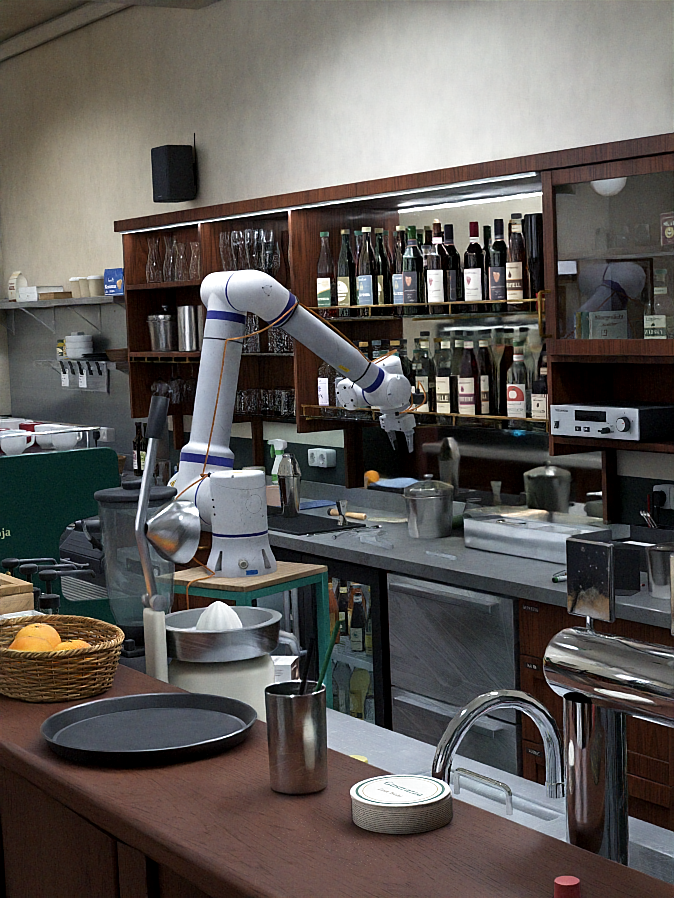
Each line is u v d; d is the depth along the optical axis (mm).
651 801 3786
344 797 1693
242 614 2508
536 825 2221
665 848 2096
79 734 1970
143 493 2336
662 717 1443
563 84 4724
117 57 7301
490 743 4313
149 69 7033
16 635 2327
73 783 1790
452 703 4450
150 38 7001
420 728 4594
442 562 4509
